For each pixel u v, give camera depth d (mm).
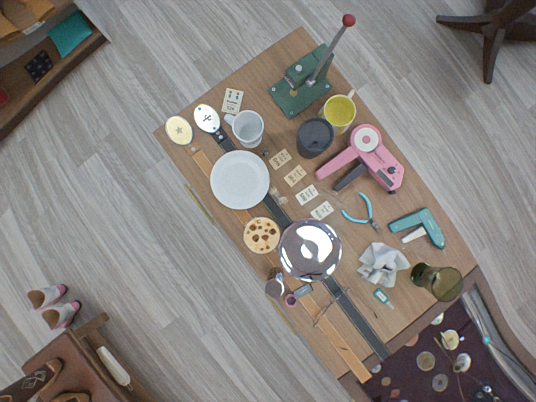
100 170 1843
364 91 1854
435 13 1871
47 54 1691
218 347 1815
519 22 1721
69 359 1352
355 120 943
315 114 944
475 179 1840
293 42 950
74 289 1824
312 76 780
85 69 1860
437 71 1859
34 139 1849
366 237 934
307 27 1865
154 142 1847
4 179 1842
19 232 1833
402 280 930
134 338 1816
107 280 1825
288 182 937
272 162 938
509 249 1829
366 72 1858
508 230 1832
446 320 1147
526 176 1841
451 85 1856
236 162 930
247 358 1813
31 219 1835
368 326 924
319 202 937
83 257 1829
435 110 1852
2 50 1638
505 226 1833
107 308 1821
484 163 1843
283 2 1870
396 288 930
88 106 1853
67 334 1370
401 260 902
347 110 933
